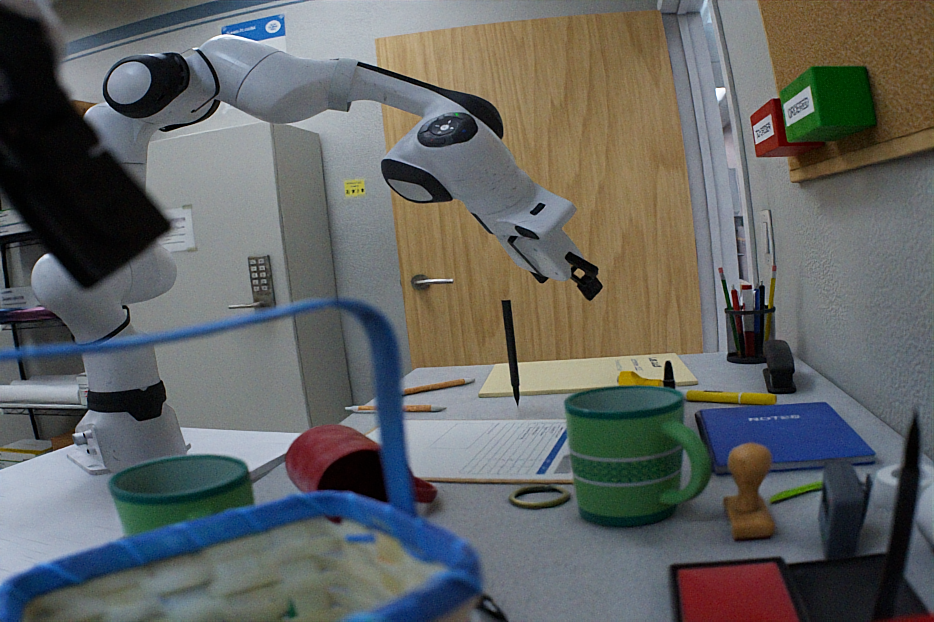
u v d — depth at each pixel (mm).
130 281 992
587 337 2473
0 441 3279
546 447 748
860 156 676
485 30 2375
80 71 2868
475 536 534
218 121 2767
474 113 904
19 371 3171
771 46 942
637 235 2389
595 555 478
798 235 1045
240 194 2328
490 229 913
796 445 632
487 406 973
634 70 2303
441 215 2505
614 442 509
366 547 333
